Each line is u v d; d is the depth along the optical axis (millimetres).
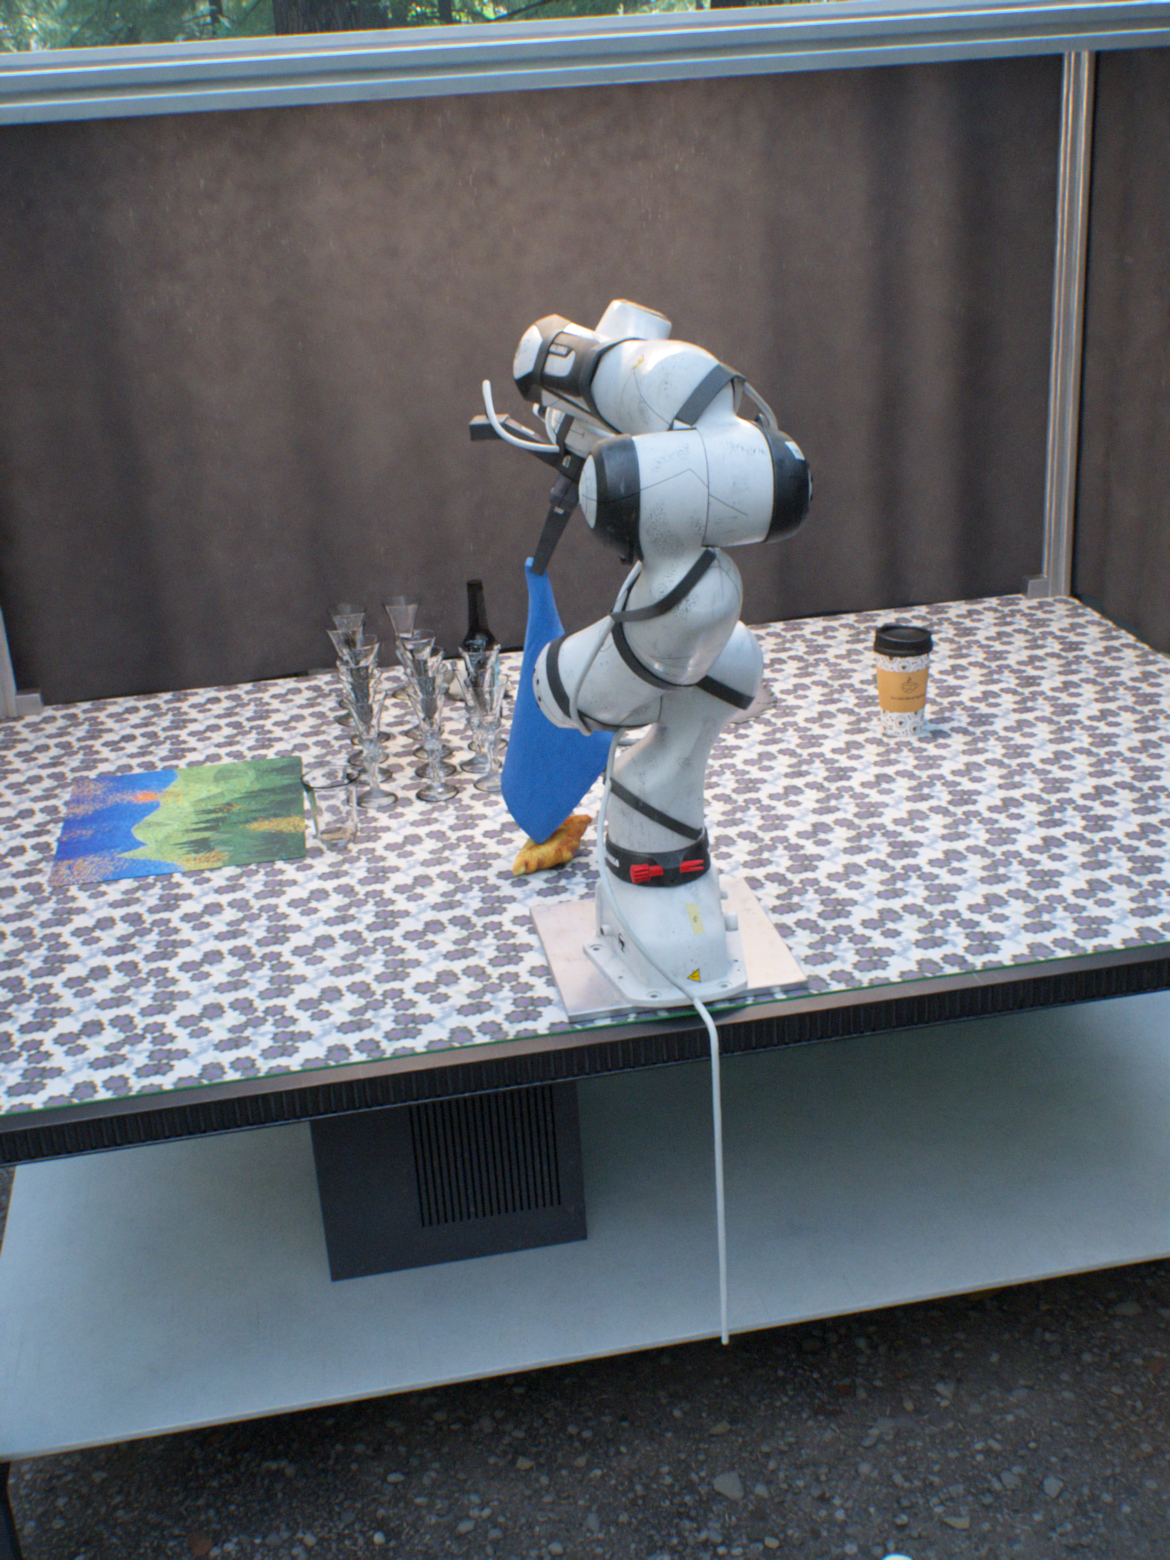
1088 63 2959
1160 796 2472
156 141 2787
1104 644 3056
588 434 2146
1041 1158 2541
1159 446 2948
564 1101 2340
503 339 3012
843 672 3002
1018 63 2995
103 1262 2444
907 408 3188
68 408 2918
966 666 2995
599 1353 2229
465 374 3015
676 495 1671
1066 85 2990
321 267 2904
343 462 3024
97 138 2769
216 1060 1973
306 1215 2516
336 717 2942
